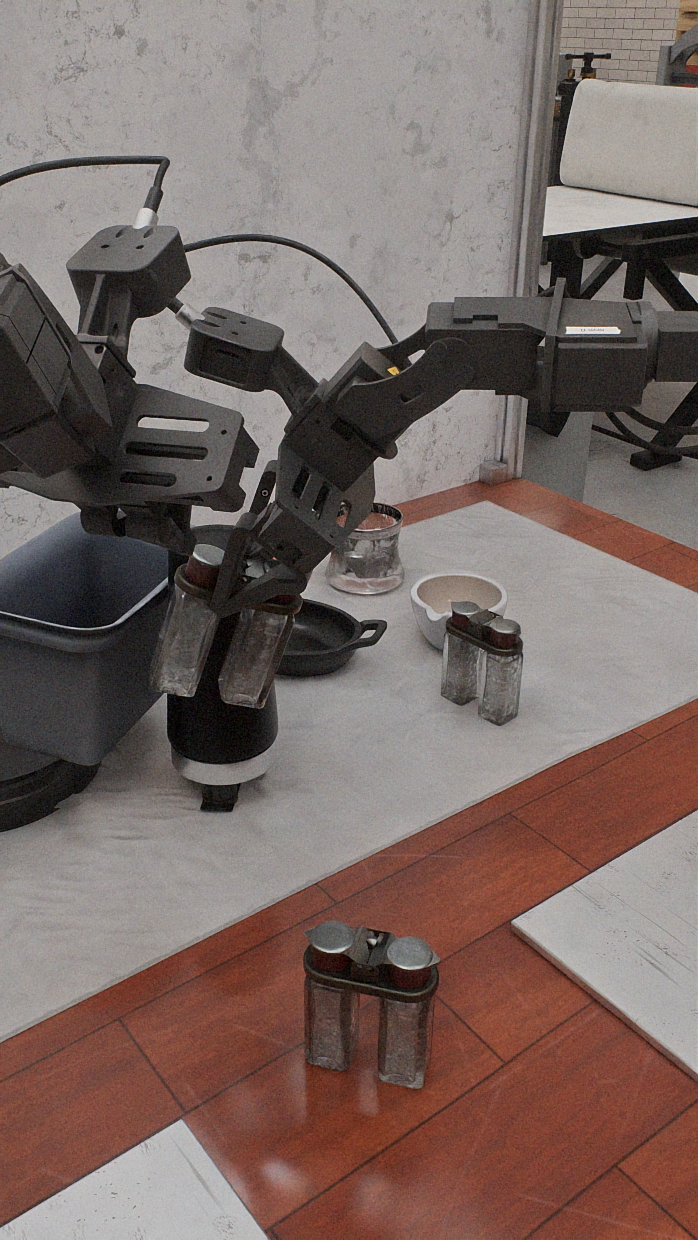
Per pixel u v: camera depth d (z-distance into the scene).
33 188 1.066
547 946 0.787
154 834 0.902
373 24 1.223
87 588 0.996
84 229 1.111
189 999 0.753
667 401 4.798
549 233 3.470
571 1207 0.626
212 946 0.795
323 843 0.895
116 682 0.882
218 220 1.198
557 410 0.578
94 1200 0.614
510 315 0.587
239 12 1.125
